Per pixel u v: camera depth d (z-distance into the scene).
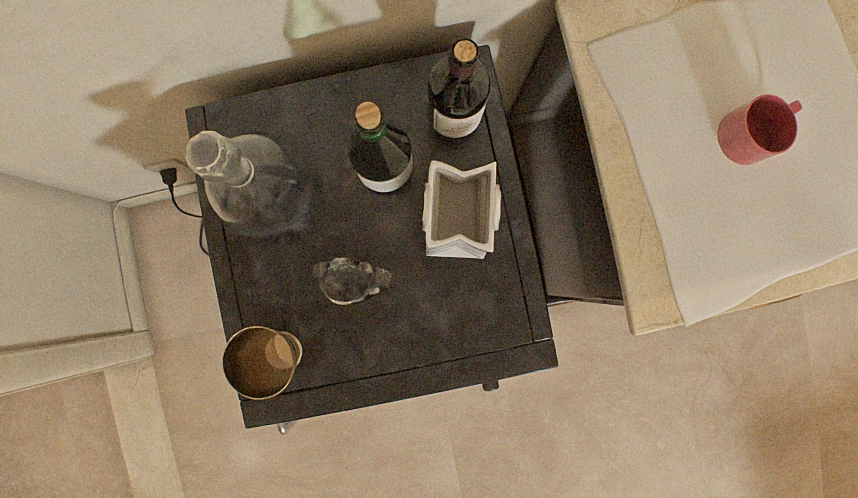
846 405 1.839
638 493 1.830
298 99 1.020
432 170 0.886
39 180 1.367
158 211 1.856
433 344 1.008
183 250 1.852
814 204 0.955
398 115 1.019
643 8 0.966
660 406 1.839
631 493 1.830
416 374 1.006
